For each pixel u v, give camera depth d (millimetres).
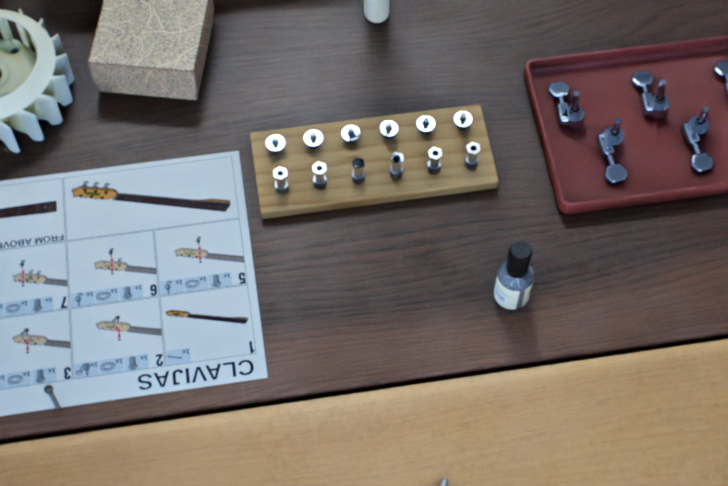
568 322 1056
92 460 993
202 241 1085
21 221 1092
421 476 991
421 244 1088
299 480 988
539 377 1032
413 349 1042
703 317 1060
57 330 1044
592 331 1052
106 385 1022
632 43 1193
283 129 1127
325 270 1075
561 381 1031
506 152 1134
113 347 1038
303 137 1123
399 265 1078
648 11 1211
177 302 1058
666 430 1012
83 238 1085
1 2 1204
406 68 1175
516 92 1165
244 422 1010
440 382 1029
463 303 1062
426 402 1020
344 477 990
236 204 1103
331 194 1096
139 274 1069
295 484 986
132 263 1074
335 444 1002
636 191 1112
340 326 1050
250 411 1014
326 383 1026
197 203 1103
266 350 1039
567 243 1091
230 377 1027
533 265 1080
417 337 1047
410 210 1104
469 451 1001
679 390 1029
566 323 1055
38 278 1066
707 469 997
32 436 1007
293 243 1087
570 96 1159
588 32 1198
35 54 1152
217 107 1151
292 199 1093
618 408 1020
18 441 1011
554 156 1128
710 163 1118
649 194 1095
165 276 1069
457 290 1068
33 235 1085
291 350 1040
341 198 1094
